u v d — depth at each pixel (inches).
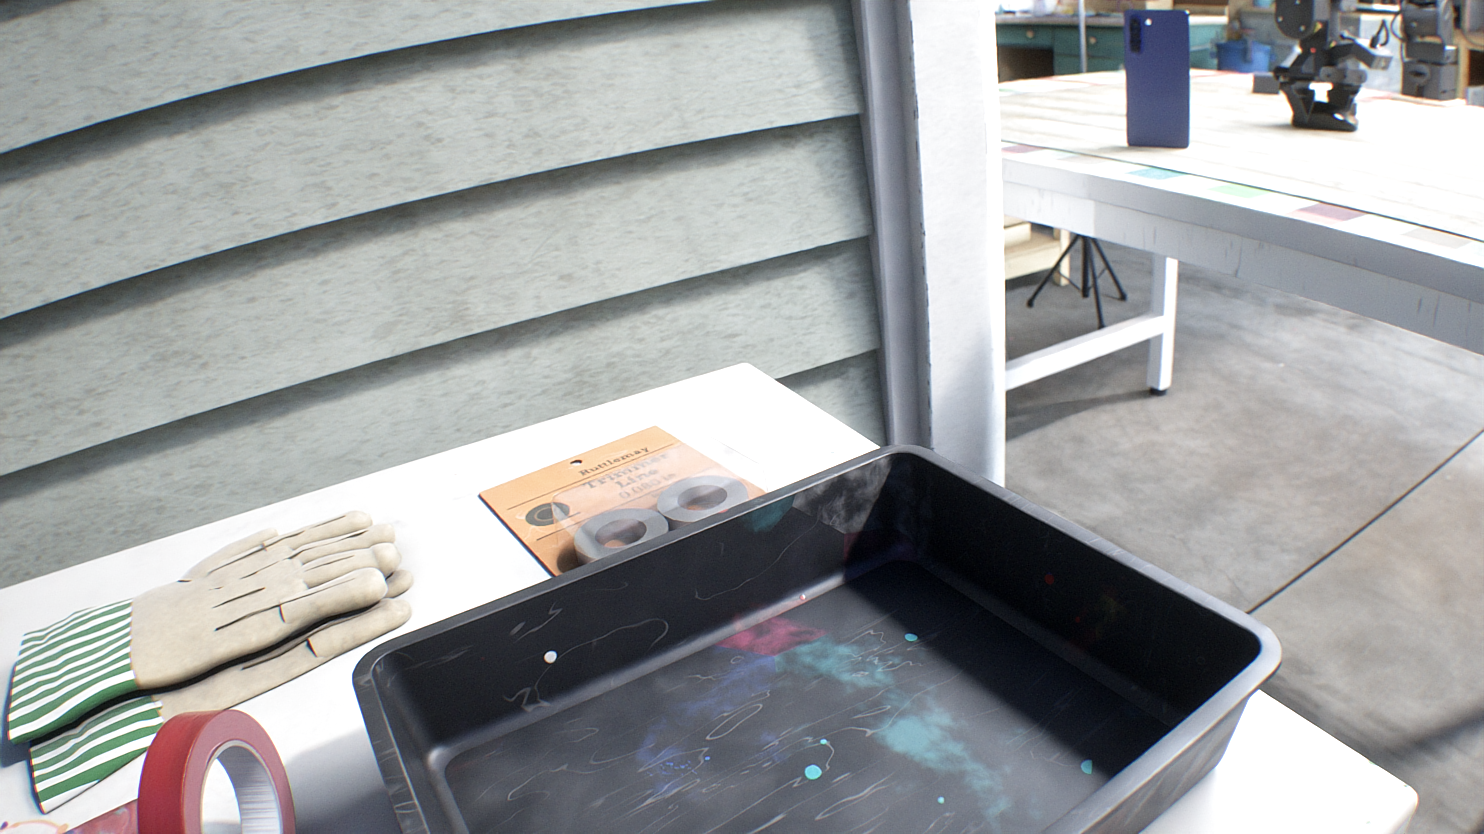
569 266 29.30
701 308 32.32
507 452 26.22
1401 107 53.69
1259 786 12.55
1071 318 113.83
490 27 25.54
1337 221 27.84
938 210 34.10
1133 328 85.67
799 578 18.41
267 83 23.30
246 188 23.66
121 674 15.87
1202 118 49.00
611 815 13.52
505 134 26.96
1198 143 41.56
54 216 21.04
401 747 12.67
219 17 21.79
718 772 14.24
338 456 27.44
